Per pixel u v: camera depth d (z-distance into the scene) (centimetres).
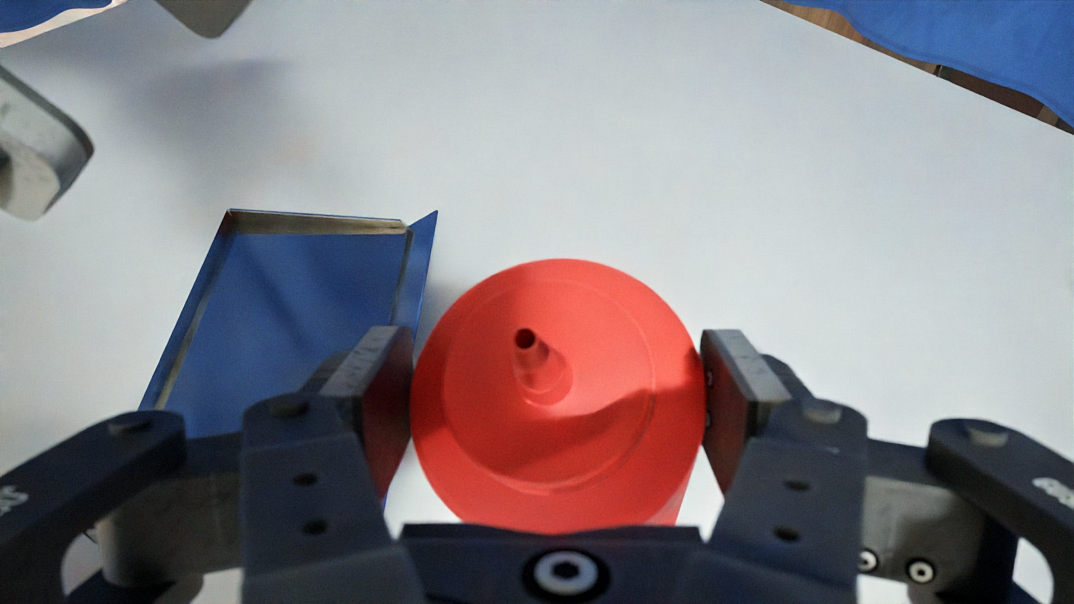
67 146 9.2
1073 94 71.0
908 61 99.9
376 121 71.3
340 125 70.9
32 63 77.1
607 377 12.6
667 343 13.7
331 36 81.0
